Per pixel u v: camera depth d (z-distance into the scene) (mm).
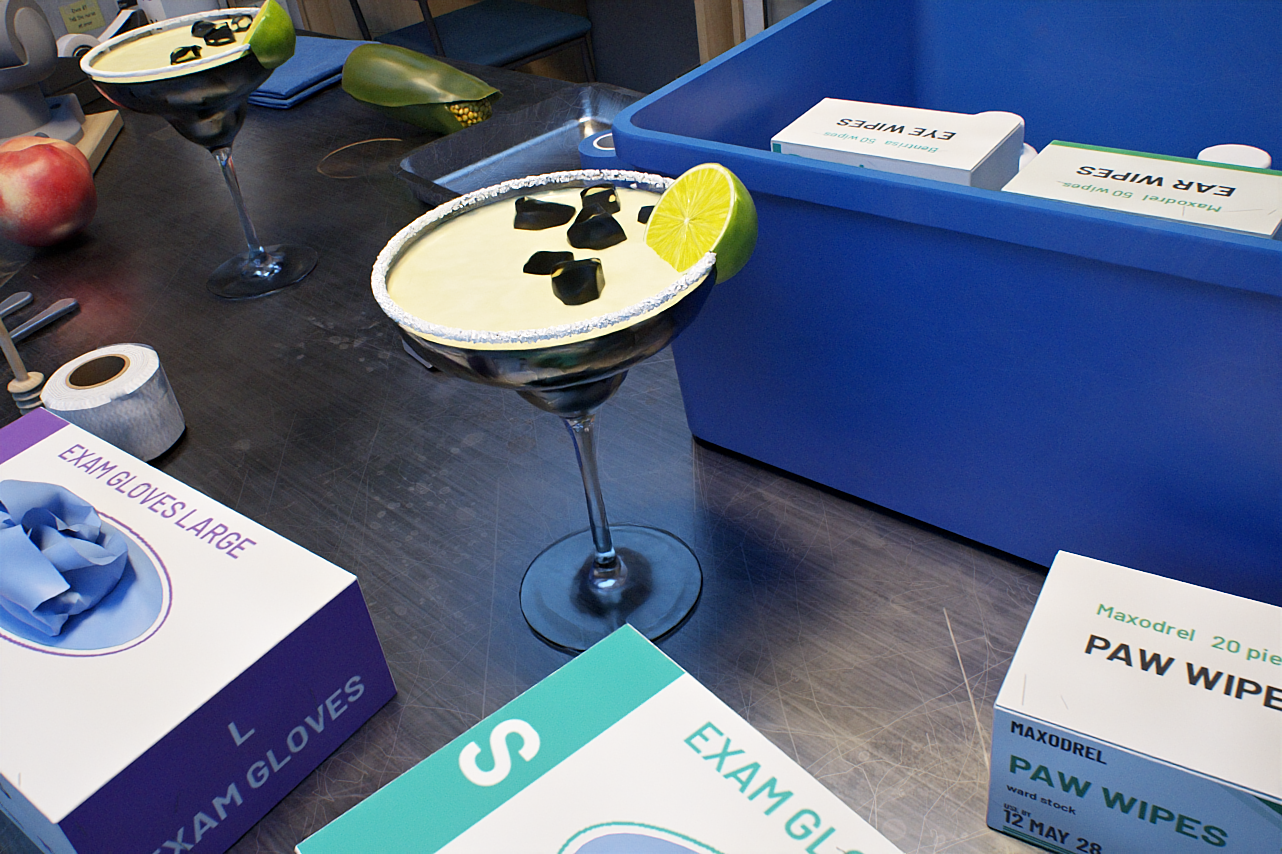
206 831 397
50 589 407
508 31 2692
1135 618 361
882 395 464
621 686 361
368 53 968
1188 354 366
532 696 362
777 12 2299
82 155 899
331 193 909
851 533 498
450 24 2814
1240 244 330
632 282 386
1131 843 342
